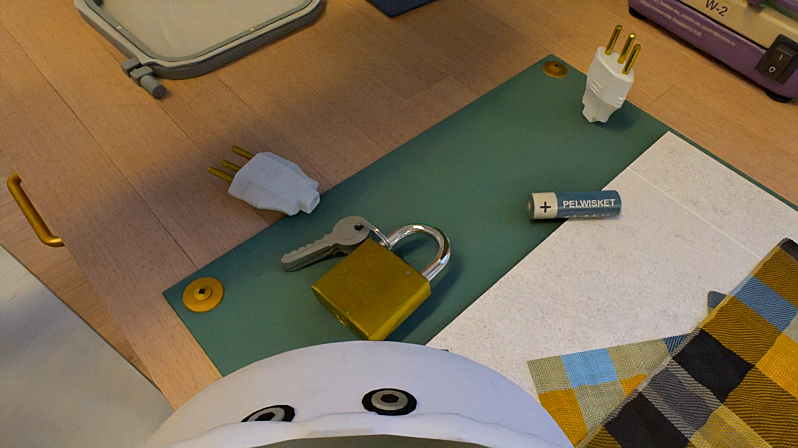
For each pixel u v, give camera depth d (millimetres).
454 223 278
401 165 300
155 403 370
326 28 379
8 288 414
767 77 360
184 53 348
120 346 991
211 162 294
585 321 245
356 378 72
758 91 374
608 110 318
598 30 406
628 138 329
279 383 73
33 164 283
